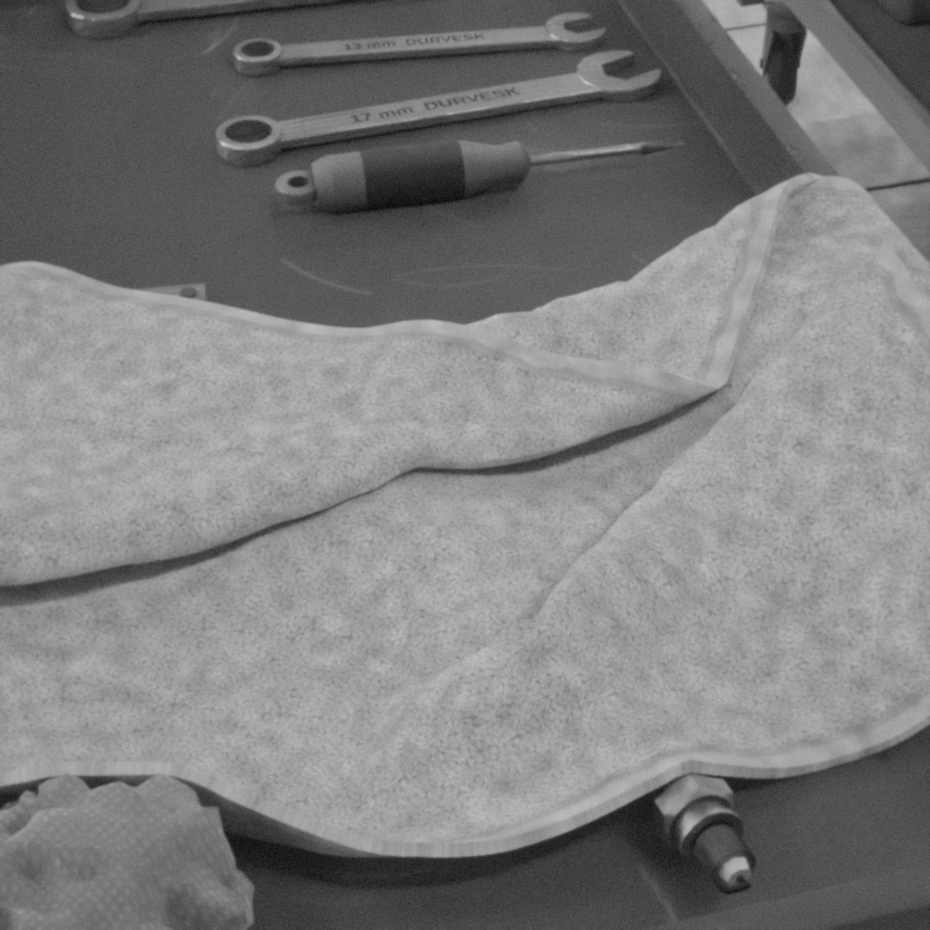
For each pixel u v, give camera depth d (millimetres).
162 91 917
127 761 596
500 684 577
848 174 2274
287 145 870
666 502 644
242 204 842
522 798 568
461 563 637
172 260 810
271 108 903
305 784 588
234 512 647
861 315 677
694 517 642
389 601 634
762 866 567
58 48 951
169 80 925
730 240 741
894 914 511
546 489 683
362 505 658
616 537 624
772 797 586
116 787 539
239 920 524
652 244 812
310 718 608
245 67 924
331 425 674
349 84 919
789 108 2391
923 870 520
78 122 897
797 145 801
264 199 844
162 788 546
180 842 528
